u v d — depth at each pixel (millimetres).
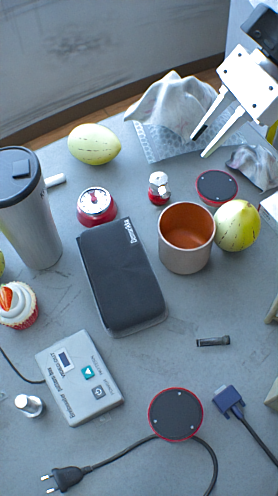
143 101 646
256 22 431
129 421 498
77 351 517
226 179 637
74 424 471
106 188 683
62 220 656
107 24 1491
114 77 1751
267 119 487
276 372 518
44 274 610
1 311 525
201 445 477
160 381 523
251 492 440
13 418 504
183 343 548
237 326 555
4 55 1368
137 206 662
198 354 539
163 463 469
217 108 549
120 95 1851
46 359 512
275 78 465
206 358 535
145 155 715
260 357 530
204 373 525
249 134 733
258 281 586
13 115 1628
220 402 489
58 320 572
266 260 602
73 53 1531
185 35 1736
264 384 511
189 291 585
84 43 1517
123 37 1586
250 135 731
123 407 508
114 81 1771
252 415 492
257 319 558
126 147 727
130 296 543
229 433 483
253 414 492
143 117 667
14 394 520
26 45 1385
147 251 620
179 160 706
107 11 1436
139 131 746
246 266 599
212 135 734
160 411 467
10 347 555
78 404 482
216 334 551
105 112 1853
